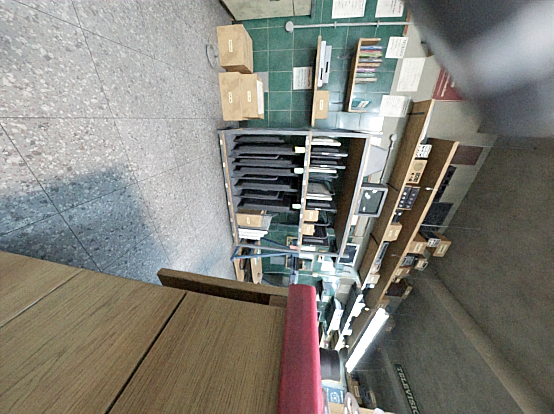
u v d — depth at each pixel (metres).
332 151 1.465
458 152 1.491
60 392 0.147
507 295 1.451
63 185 0.501
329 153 1.422
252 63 1.608
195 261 1.295
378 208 1.727
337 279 2.950
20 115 0.402
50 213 0.475
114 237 0.673
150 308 0.228
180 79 0.977
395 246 2.258
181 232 1.112
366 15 1.386
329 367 0.205
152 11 0.741
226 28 1.295
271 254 2.124
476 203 1.810
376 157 1.512
